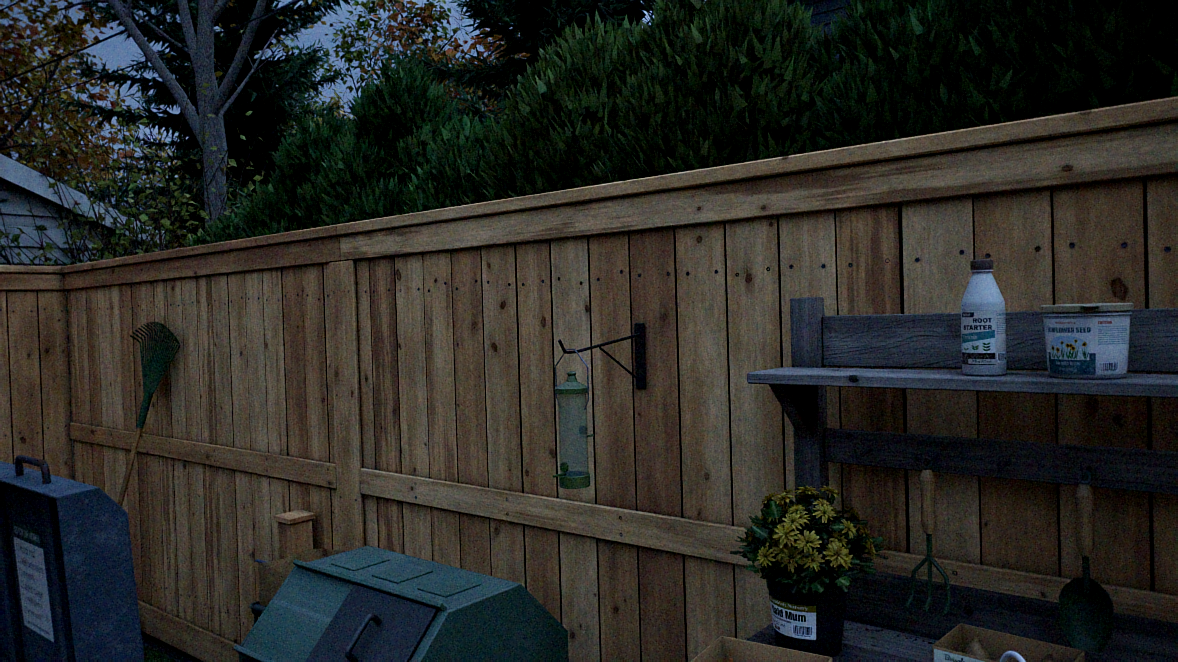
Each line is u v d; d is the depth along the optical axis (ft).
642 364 7.164
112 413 14.190
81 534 5.697
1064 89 7.579
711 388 6.772
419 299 9.033
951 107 8.249
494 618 6.183
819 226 6.153
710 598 6.840
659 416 7.102
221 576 11.983
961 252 5.532
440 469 8.901
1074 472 4.908
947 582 5.205
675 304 6.967
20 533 7.405
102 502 5.801
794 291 6.291
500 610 6.231
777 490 6.427
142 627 13.565
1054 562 5.246
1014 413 5.364
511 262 8.143
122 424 13.936
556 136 10.863
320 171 16.569
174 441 12.649
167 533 13.012
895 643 5.319
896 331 5.549
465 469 8.658
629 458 7.319
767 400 6.456
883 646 5.278
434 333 8.894
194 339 12.271
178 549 12.800
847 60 9.569
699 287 6.814
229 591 11.840
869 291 5.928
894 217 5.800
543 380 7.927
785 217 6.318
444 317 8.786
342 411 9.890
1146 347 4.677
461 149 12.755
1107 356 4.359
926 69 8.454
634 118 10.367
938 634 5.433
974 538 5.540
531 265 7.980
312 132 16.430
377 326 9.516
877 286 5.890
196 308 12.202
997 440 5.183
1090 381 4.311
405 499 9.202
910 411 5.780
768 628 5.635
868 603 5.720
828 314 6.130
